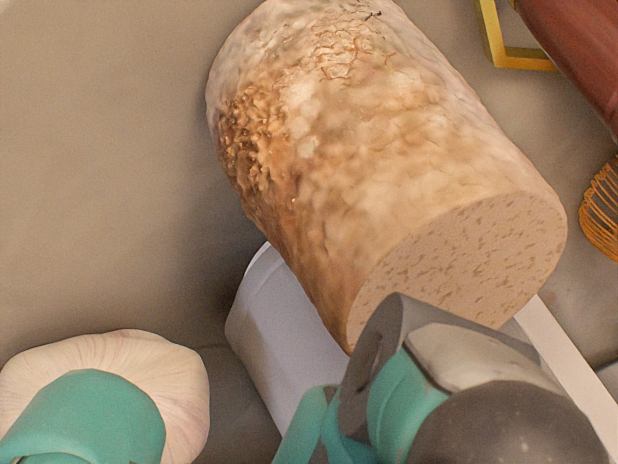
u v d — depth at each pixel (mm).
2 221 393
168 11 364
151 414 246
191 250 440
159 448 246
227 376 501
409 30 368
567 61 359
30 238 403
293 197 346
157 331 463
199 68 384
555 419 156
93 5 351
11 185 384
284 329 431
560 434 155
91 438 231
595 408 424
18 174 382
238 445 539
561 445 154
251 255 455
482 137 339
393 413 175
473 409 158
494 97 452
